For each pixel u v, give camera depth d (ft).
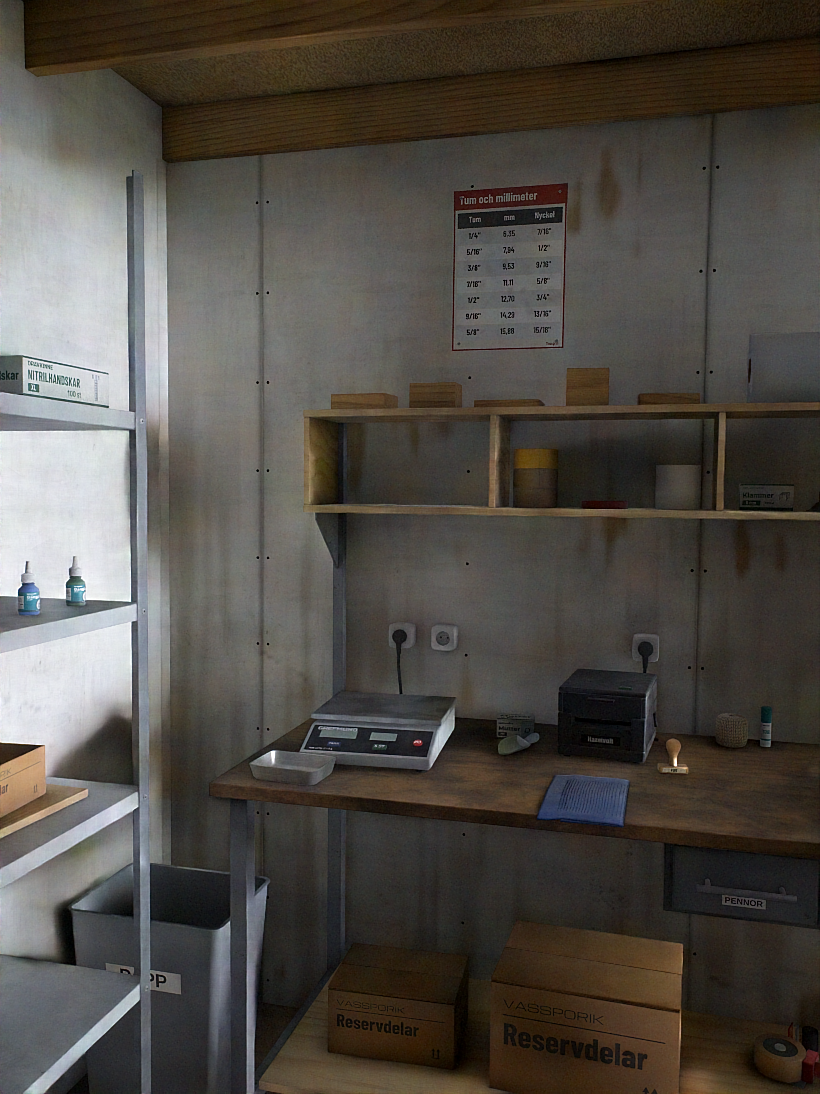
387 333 8.519
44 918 7.506
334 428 8.431
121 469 8.386
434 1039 7.141
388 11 6.285
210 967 7.282
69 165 7.567
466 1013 7.726
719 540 7.877
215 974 7.299
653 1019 6.533
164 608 9.168
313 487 7.968
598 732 7.153
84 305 7.801
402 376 8.506
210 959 7.273
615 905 8.287
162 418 9.041
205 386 9.021
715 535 7.883
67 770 7.740
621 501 7.386
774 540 7.764
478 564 8.426
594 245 8.000
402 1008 7.180
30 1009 5.752
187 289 9.009
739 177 7.671
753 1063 7.252
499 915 8.568
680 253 7.823
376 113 8.352
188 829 9.353
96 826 5.537
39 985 6.027
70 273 7.611
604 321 8.015
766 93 7.516
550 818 5.900
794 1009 7.945
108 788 6.012
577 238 8.033
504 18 6.197
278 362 8.811
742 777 6.802
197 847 9.339
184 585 9.205
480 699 8.495
